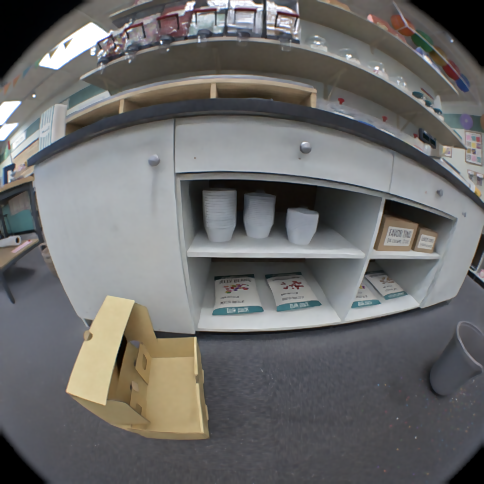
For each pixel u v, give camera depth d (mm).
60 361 464
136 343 690
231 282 924
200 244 606
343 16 269
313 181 464
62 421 233
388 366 581
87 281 548
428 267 735
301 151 389
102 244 486
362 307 811
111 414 249
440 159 486
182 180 465
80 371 233
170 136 371
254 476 267
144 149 378
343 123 344
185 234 534
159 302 601
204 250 566
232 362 670
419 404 355
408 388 447
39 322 592
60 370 426
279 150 406
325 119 342
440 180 424
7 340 338
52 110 234
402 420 330
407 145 355
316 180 462
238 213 993
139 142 367
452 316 747
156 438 346
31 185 751
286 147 403
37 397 239
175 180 435
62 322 666
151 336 566
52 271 947
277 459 321
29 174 1680
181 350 643
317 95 724
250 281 936
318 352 710
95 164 371
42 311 672
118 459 223
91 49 652
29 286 824
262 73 663
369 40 405
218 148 397
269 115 364
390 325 805
